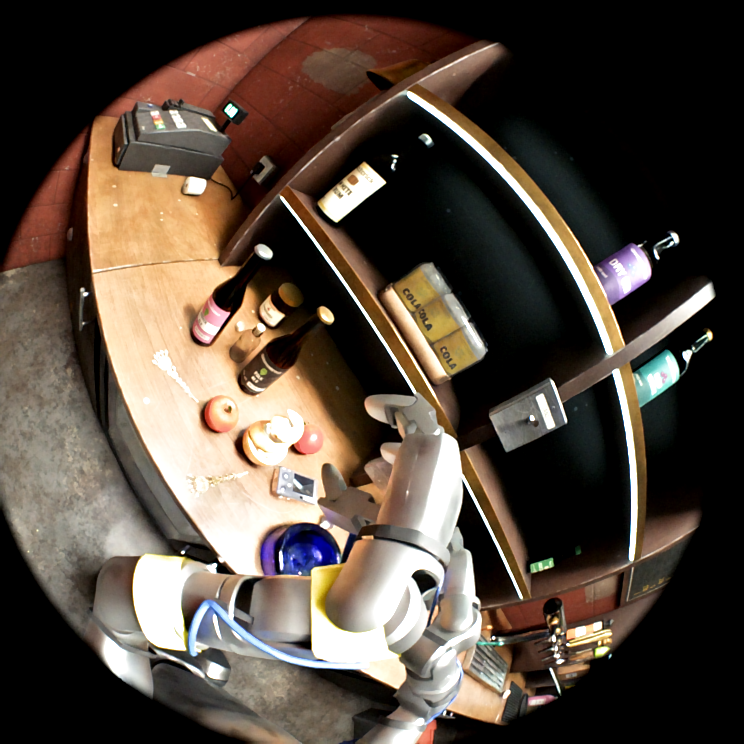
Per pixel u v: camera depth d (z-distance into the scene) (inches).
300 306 30.94
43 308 26.07
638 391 11.67
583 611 26.12
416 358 19.15
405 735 4.41
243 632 3.39
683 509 10.32
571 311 17.29
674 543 9.05
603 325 11.46
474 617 7.76
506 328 23.67
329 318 16.06
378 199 24.74
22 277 20.95
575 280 12.68
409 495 5.73
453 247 23.42
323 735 21.88
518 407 14.83
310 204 19.50
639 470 11.57
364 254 22.52
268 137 27.05
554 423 13.88
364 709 32.46
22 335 21.25
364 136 15.47
